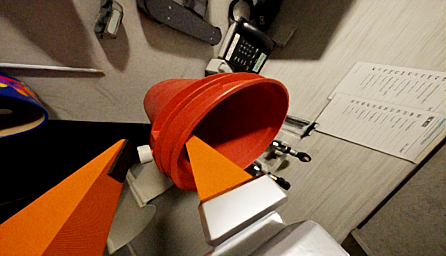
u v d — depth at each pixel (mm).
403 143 349
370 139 377
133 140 630
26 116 154
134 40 233
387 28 400
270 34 562
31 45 156
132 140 623
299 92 479
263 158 434
